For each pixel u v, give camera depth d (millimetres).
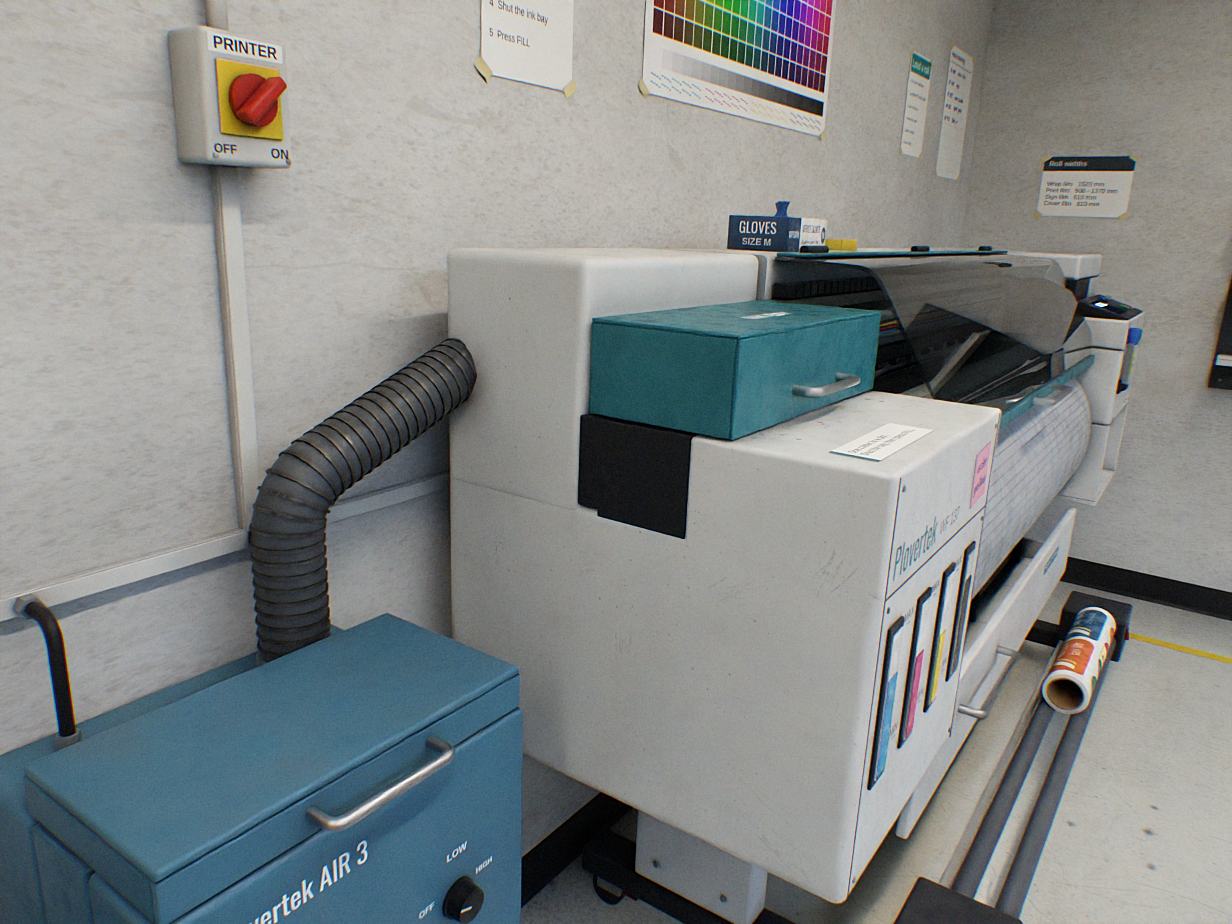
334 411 1169
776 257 1429
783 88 2034
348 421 1045
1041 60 3214
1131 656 2895
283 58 952
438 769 839
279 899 751
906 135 2759
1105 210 3187
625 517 1078
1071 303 2535
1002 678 1728
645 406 1035
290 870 755
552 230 1464
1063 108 3203
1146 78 3045
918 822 2037
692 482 1012
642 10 1555
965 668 1622
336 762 795
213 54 889
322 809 778
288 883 756
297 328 1101
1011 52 3264
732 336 952
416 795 870
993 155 3365
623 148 1582
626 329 1030
